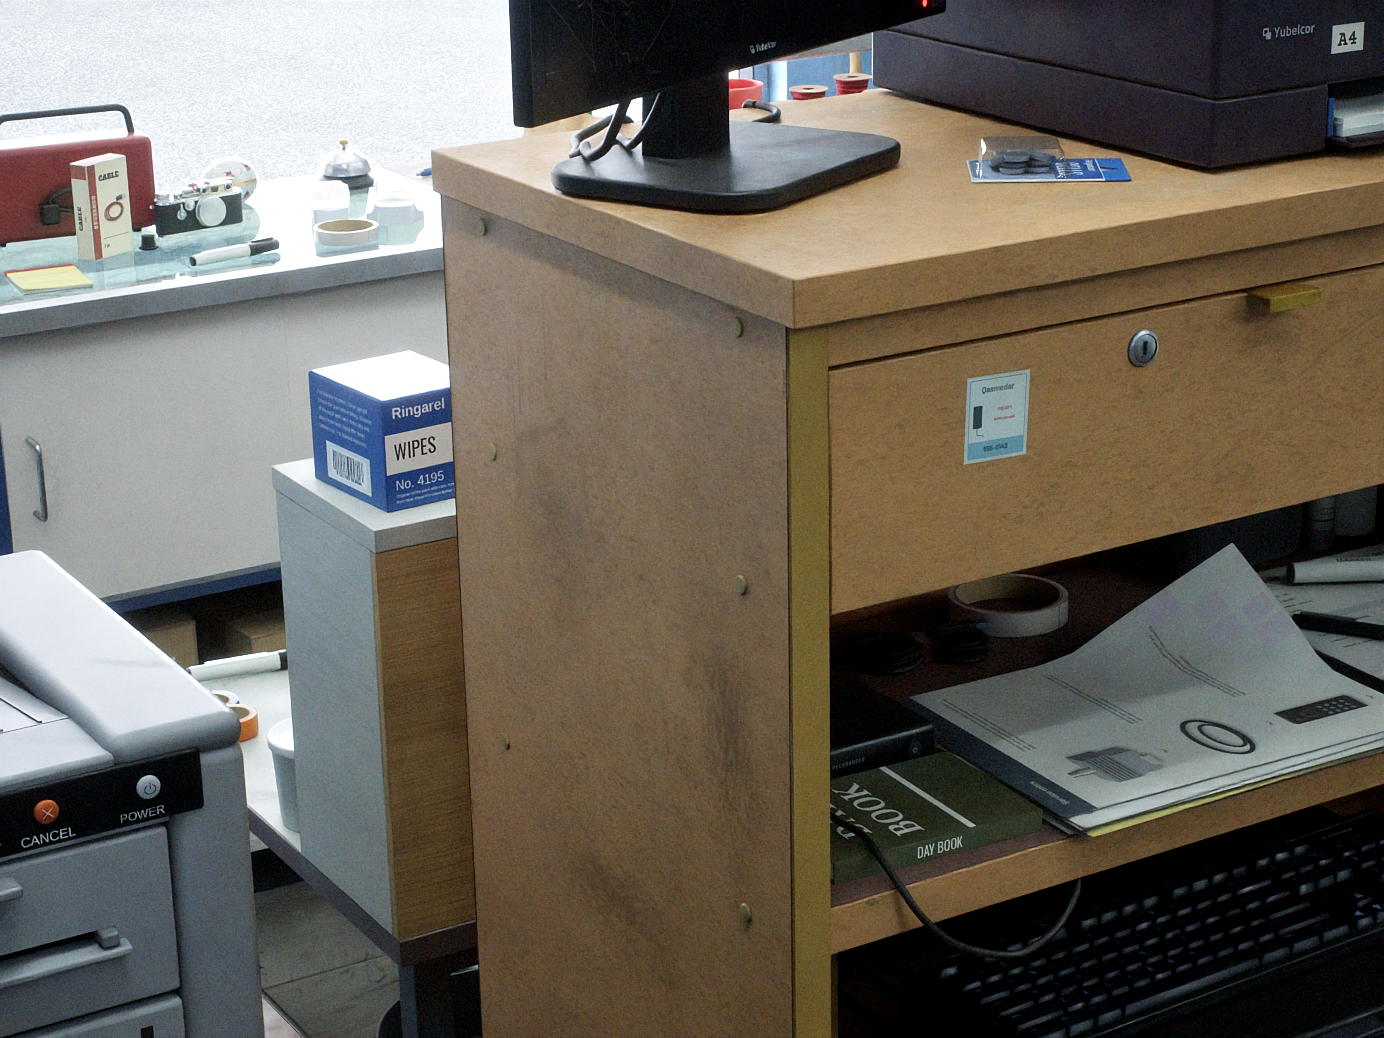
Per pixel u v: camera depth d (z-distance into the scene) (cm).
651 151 171.4
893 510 156.8
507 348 178.9
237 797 176.6
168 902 176.0
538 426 177.2
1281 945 193.5
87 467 366.6
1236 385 167.8
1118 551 221.7
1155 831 174.3
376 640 206.5
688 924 172.0
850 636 203.3
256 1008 181.6
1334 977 193.0
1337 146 174.6
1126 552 214.3
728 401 156.2
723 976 169.3
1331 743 180.6
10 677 188.0
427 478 208.0
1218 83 167.8
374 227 384.1
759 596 157.2
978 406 157.9
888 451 155.5
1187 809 175.3
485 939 199.3
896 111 191.6
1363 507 220.9
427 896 214.1
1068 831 170.6
